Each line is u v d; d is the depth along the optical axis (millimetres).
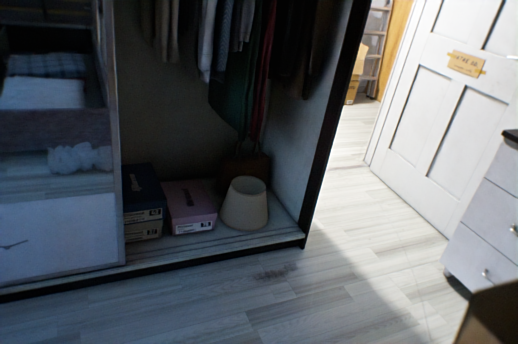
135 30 1647
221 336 1454
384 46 4076
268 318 1556
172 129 1965
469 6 1982
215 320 1510
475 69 1959
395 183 2561
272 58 1517
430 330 1629
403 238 2156
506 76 1819
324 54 1602
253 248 1837
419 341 1572
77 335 1370
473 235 1717
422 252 2074
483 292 326
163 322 1468
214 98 1827
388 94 2616
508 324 371
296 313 1599
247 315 1553
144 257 1599
